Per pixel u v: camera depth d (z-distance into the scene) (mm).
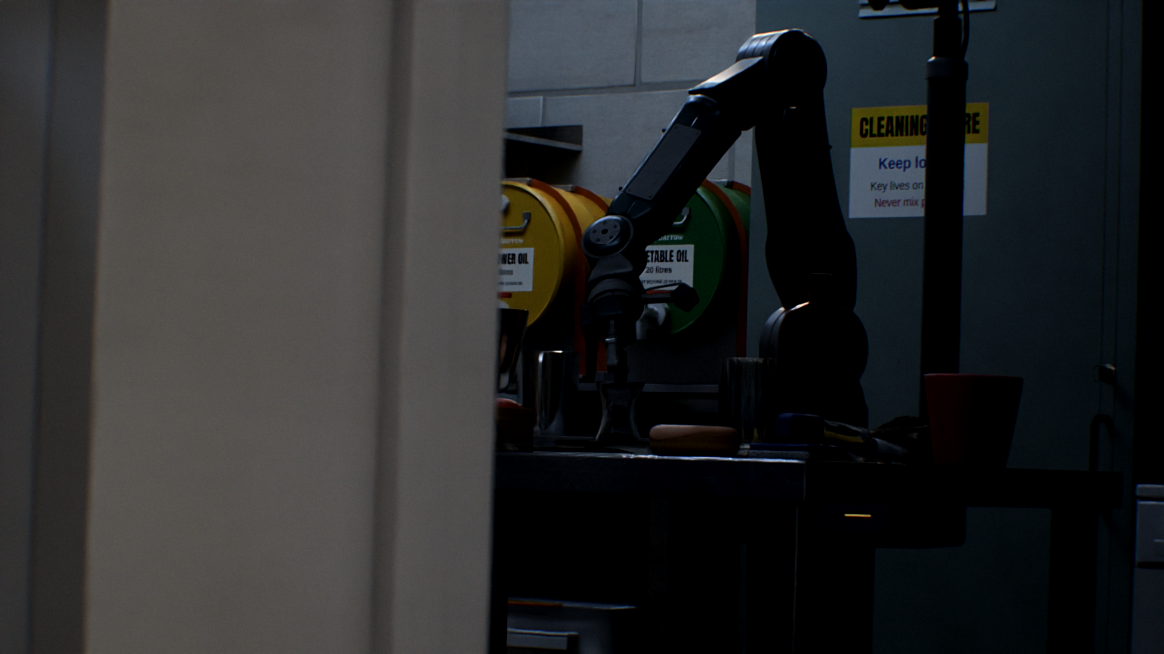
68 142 1093
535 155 6221
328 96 1176
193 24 1117
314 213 1170
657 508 5258
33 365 1098
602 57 6141
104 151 1082
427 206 1204
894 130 5167
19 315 1104
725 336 5502
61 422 1087
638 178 4008
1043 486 3307
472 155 1246
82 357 1082
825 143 4135
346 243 1185
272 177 1151
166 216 1106
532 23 6248
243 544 1138
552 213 5658
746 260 5465
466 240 1243
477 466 1248
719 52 5980
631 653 5338
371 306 1196
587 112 6157
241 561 1137
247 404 1140
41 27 1106
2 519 1104
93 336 1080
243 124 1138
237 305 1136
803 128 4114
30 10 1110
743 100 4063
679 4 6041
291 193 1159
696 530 5951
